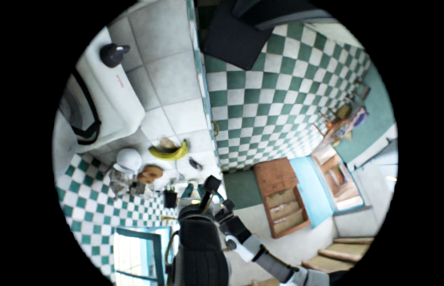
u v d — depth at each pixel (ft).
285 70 2.621
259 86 3.141
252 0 0.441
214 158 1.351
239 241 0.671
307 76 2.729
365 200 2.757
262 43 1.477
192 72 0.506
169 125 0.799
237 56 1.732
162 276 0.745
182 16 0.226
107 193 0.940
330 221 5.211
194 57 0.436
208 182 0.472
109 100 0.294
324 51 1.740
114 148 0.824
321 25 0.795
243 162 7.717
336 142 4.937
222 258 0.265
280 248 4.947
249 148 6.291
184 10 0.201
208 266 0.220
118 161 0.725
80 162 0.572
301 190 6.953
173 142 0.976
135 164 0.849
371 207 2.158
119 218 1.006
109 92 0.265
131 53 0.290
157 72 0.444
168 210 2.693
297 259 4.108
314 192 6.813
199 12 1.102
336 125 3.195
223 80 2.846
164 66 0.429
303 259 3.975
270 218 5.935
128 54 0.286
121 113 0.373
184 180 1.830
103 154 0.838
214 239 0.352
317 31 1.229
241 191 7.967
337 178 19.628
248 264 4.517
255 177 8.636
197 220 0.427
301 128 5.410
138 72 0.397
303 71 2.581
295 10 0.334
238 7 0.671
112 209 0.938
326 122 5.207
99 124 0.345
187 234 0.330
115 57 0.196
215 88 3.037
